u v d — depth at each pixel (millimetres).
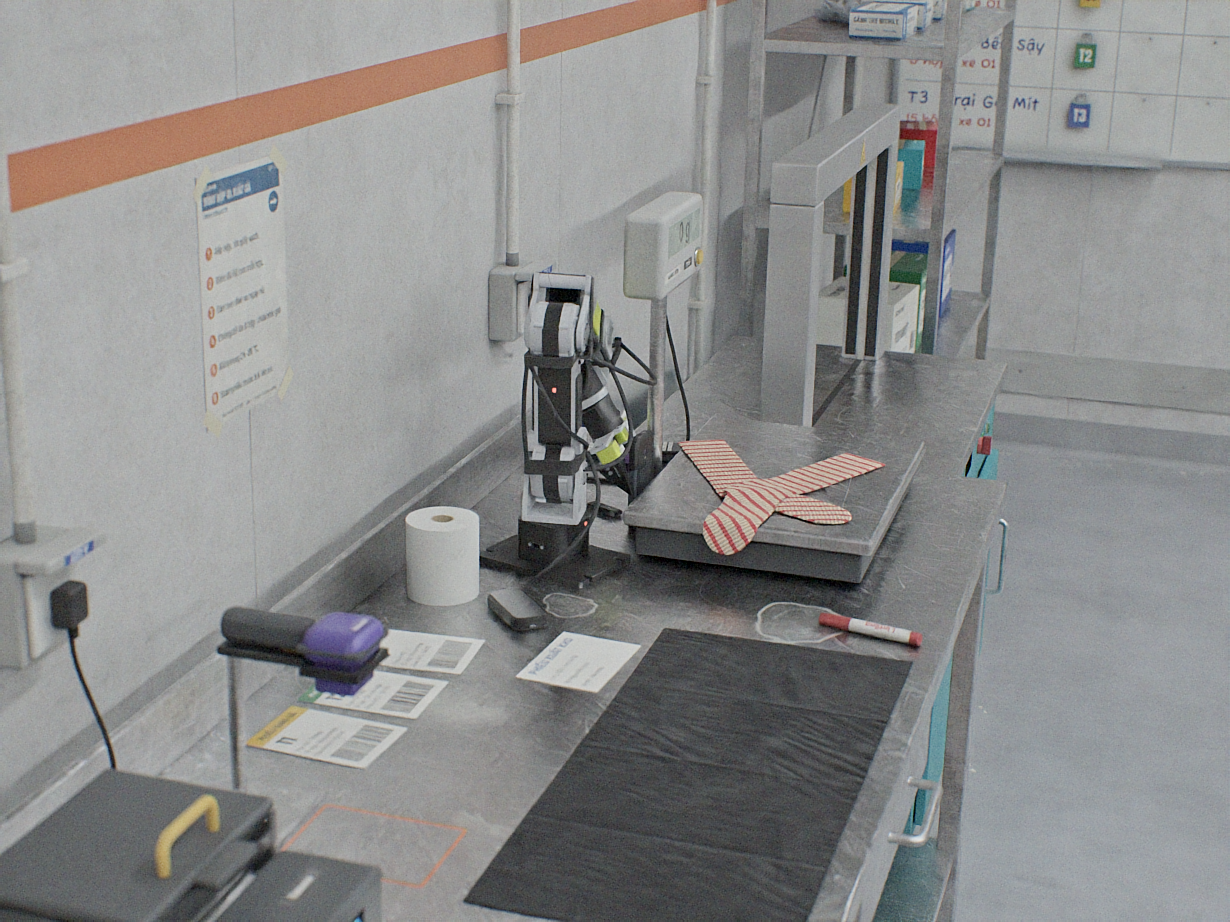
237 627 1847
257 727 2135
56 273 1878
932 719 3386
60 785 1839
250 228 2250
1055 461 5932
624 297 3778
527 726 2153
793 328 3248
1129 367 5849
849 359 4026
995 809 3778
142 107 1994
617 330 3758
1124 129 5640
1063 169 5742
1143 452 5916
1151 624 4700
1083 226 5773
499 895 1806
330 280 2478
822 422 3584
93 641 2021
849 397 3750
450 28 2768
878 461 2863
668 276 2686
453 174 2843
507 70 2966
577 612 2473
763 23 4233
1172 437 5875
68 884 1504
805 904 1803
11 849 1553
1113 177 5705
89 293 1938
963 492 2967
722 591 2553
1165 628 4677
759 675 2296
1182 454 5881
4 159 1721
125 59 1953
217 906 1567
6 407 1789
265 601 2403
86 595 1849
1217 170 5610
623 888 1823
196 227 2130
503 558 2625
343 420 2566
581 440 2574
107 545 2026
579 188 3426
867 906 2019
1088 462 5930
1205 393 5802
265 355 2323
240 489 2303
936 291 4292
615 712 2190
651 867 1861
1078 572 5026
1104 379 5882
